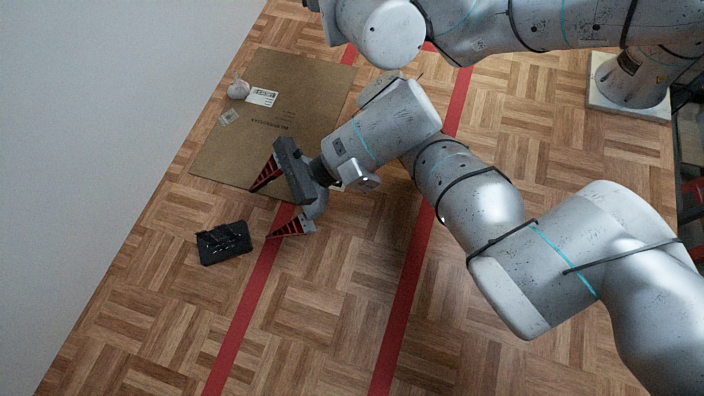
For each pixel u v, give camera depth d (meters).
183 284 0.730
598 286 0.345
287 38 1.011
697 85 1.415
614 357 0.632
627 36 0.388
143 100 0.725
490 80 0.909
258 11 1.049
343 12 0.554
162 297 0.721
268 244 0.756
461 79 0.915
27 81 0.513
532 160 0.806
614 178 0.777
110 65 0.633
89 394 0.653
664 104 0.829
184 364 0.666
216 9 0.867
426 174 0.548
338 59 0.967
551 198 0.765
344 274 0.720
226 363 0.662
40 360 0.654
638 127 0.827
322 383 0.640
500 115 0.862
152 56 0.718
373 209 0.777
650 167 0.783
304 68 0.954
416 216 0.764
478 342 0.654
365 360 0.652
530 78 0.904
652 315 0.306
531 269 0.359
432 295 0.694
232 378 0.651
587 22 0.402
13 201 0.538
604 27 0.394
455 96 0.893
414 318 0.678
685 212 1.293
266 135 0.869
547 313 0.353
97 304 0.722
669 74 0.747
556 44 0.451
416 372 0.639
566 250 0.350
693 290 0.301
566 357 0.636
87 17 0.572
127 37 0.651
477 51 0.547
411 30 0.498
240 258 0.746
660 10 0.350
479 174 0.471
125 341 0.689
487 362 0.640
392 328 0.672
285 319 0.690
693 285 0.304
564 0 0.410
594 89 0.858
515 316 0.358
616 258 0.329
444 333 0.664
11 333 0.588
